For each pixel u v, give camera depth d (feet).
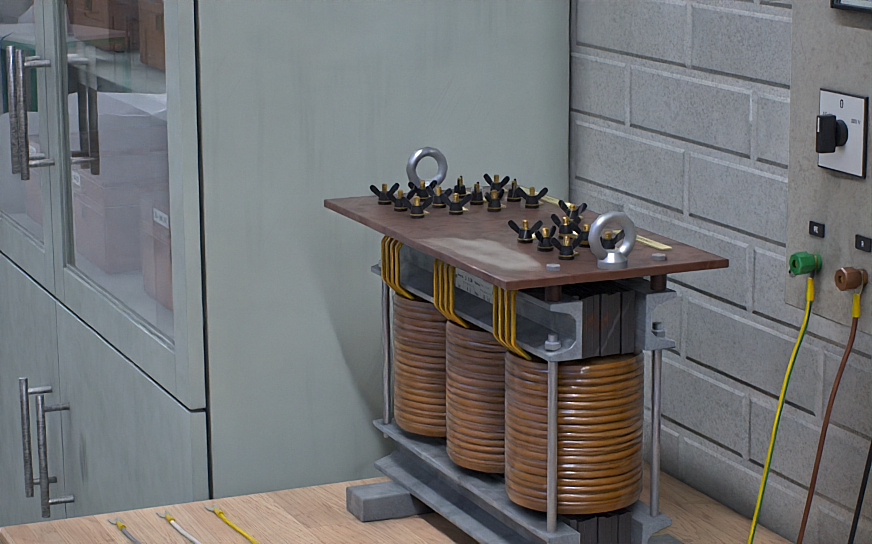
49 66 8.858
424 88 7.521
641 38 7.258
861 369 6.230
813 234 5.616
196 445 7.445
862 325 5.456
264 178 7.346
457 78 7.565
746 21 6.632
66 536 6.715
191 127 7.212
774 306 6.639
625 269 5.844
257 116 7.292
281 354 7.500
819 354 6.429
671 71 7.092
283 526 6.809
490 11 7.566
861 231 5.422
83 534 6.734
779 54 6.478
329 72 7.366
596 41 7.559
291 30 7.281
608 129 7.538
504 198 6.925
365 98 7.439
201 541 6.669
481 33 7.568
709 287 6.995
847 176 5.457
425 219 6.576
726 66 6.768
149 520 6.869
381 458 7.737
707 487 7.126
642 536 6.074
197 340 7.370
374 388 7.671
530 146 7.733
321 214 7.458
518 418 6.066
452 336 6.444
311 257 7.474
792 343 6.562
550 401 5.913
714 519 6.847
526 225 6.202
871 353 6.175
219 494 7.508
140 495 8.147
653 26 7.174
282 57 7.287
